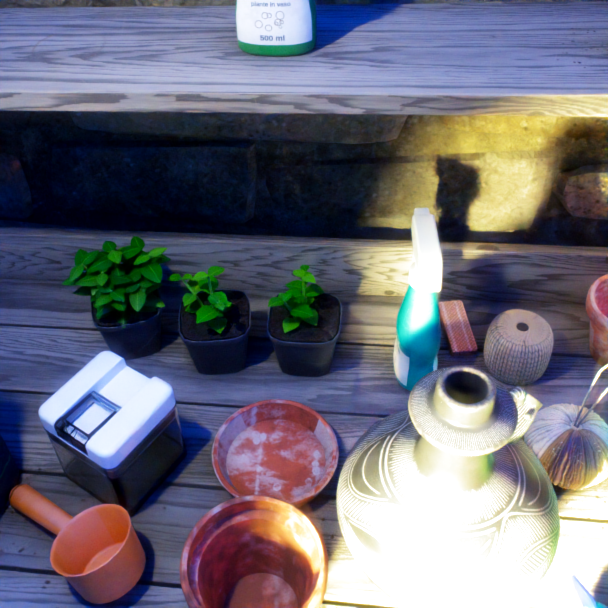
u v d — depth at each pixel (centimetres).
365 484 64.6
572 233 97.8
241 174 96.9
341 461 83.9
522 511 60.9
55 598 74.3
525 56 66.9
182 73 68.9
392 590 62.1
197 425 88.9
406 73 66.1
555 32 70.0
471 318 98.8
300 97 65.1
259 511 70.5
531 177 91.8
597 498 78.4
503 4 75.4
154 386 78.3
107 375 80.5
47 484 84.2
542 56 66.7
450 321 97.3
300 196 98.5
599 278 90.1
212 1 82.3
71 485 83.9
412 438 64.9
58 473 85.5
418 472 62.0
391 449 65.3
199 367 93.7
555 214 96.1
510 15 73.4
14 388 95.1
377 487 63.6
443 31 71.8
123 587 71.3
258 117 91.4
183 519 79.8
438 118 89.1
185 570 64.7
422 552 59.9
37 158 101.3
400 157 93.3
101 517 76.2
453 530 59.6
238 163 95.8
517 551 59.7
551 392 89.0
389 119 89.3
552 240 99.0
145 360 97.2
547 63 65.7
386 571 61.5
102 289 88.4
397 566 60.8
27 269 109.1
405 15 75.0
